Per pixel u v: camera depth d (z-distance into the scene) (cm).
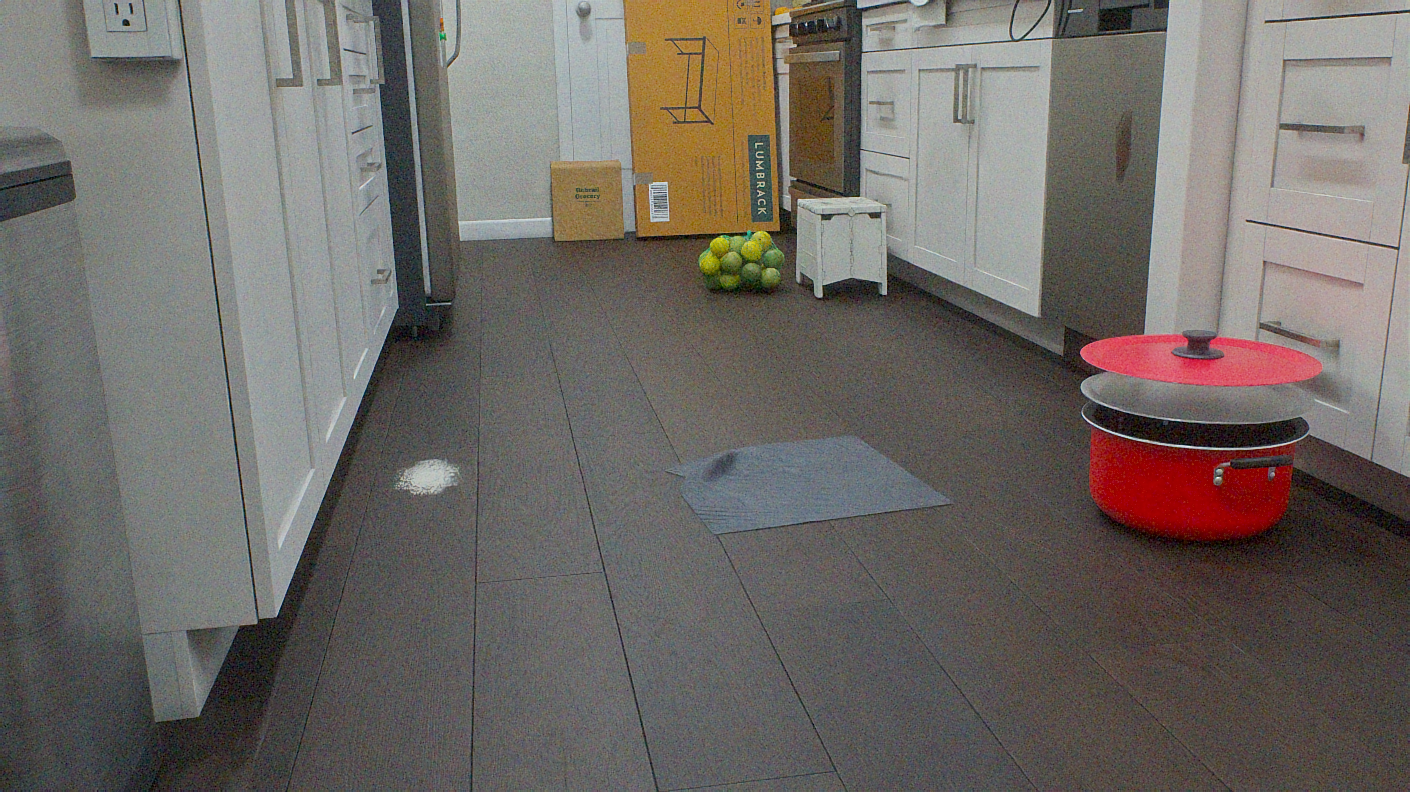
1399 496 183.4
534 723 130.5
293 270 157.7
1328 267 181.8
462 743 126.9
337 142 216.0
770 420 242.7
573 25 512.2
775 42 519.9
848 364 287.8
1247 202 200.3
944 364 285.8
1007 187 294.8
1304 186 186.8
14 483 93.8
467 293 395.4
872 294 377.7
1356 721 127.3
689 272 427.8
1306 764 119.7
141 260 120.2
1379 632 147.0
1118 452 177.1
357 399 215.8
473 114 514.8
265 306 140.2
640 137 507.5
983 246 311.7
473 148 518.3
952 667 140.7
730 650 146.1
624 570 170.5
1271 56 191.7
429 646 148.8
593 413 250.6
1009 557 172.0
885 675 139.2
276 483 139.9
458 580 168.3
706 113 511.1
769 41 512.9
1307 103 184.9
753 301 370.5
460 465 218.4
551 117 520.6
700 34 508.1
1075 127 257.8
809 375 278.1
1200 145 202.1
